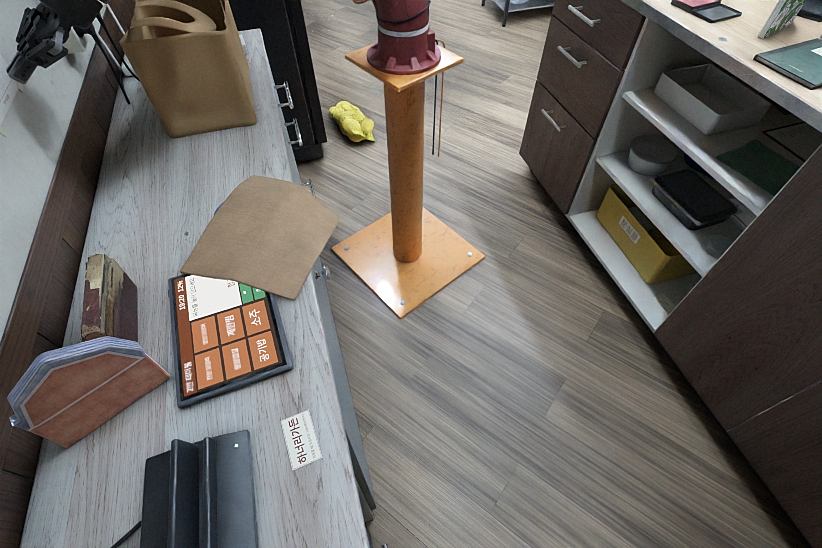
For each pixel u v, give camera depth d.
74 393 0.526
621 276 1.669
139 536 0.508
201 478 0.529
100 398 0.559
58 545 0.503
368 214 2.039
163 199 0.866
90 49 1.037
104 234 0.808
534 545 1.219
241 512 0.510
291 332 0.676
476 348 1.602
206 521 0.485
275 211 0.801
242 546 0.489
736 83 1.328
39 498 0.533
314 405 0.604
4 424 0.525
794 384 1.061
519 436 1.404
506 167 2.247
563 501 1.287
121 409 0.596
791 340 1.042
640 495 1.296
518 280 1.794
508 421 1.435
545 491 1.304
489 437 1.403
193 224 0.822
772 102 1.367
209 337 0.656
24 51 0.640
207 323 0.672
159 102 0.921
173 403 0.607
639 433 1.408
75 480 0.546
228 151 0.961
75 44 0.895
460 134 2.428
